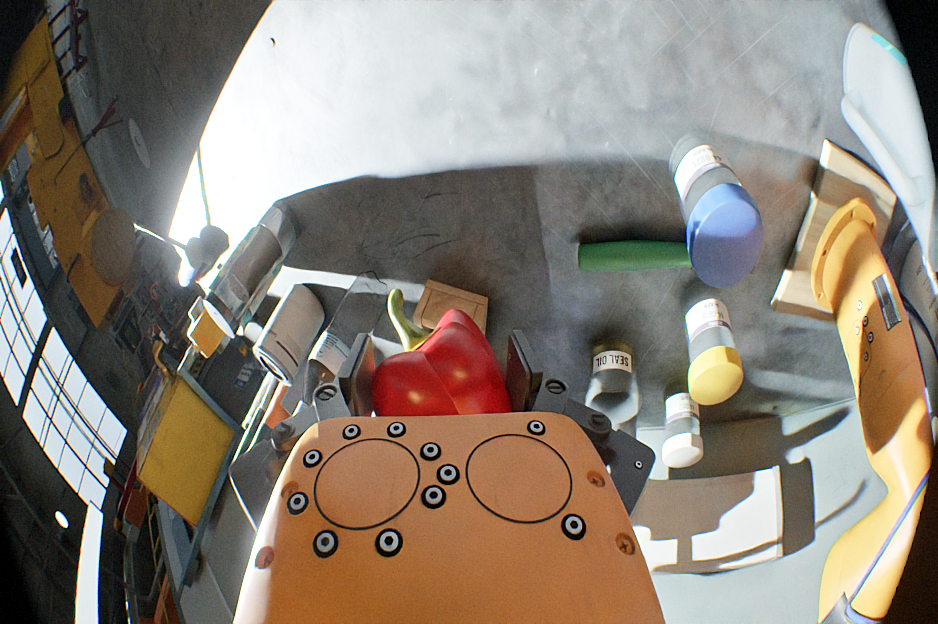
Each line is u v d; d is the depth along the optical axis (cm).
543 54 20.6
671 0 13.8
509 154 27.4
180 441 81.4
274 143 35.2
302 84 28.5
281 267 52.0
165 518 109.9
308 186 38.5
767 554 21.3
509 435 8.6
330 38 24.3
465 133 27.5
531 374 12.7
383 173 33.5
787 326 23.4
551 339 41.4
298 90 29.1
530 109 24.0
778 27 9.3
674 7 14.0
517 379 14.3
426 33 22.3
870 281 7.6
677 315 30.8
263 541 5.1
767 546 21.9
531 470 7.3
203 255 62.5
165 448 74.8
